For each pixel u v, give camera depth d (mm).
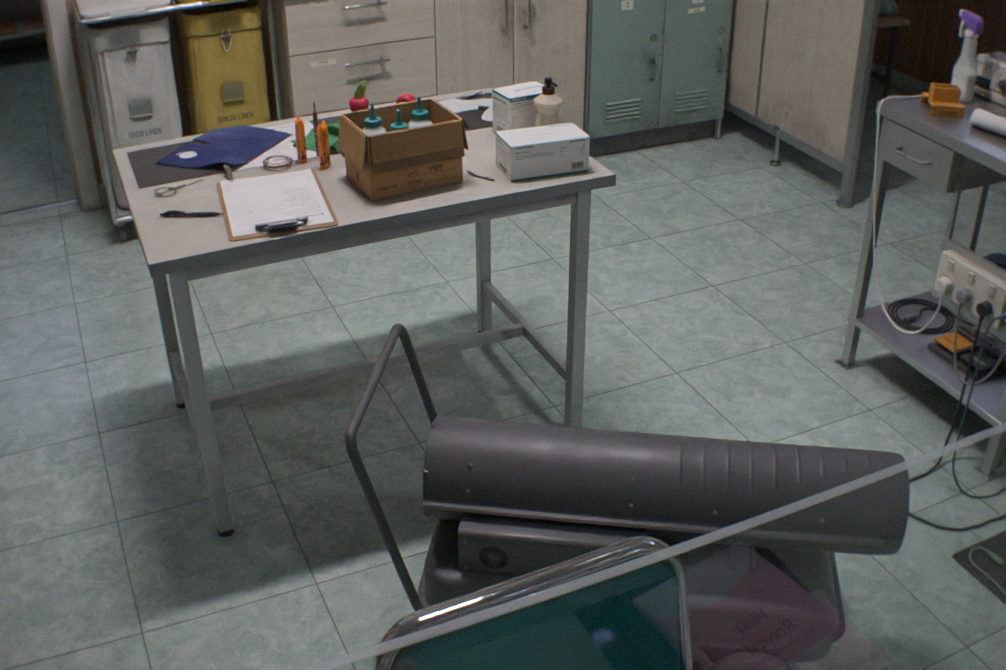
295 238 2140
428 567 2022
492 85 4071
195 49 3628
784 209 4072
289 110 3843
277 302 3444
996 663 2101
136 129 3663
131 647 2160
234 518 2528
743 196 4176
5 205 4160
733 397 2970
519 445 1989
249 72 3748
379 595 2311
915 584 2316
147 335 3266
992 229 3940
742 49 4475
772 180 4321
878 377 3053
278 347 3204
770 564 2024
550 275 3598
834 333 3269
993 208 4112
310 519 2528
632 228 3916
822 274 3608
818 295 3479
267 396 2690
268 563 2395
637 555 1252
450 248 3775
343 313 3381
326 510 2558
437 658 1150
